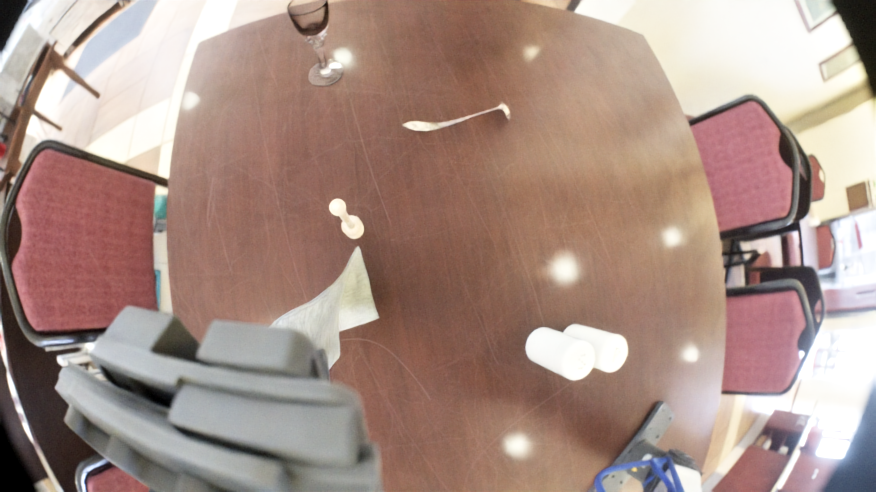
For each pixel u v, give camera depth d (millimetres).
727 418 1202
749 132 416
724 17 431
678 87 1013
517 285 327
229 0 1121
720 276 385
